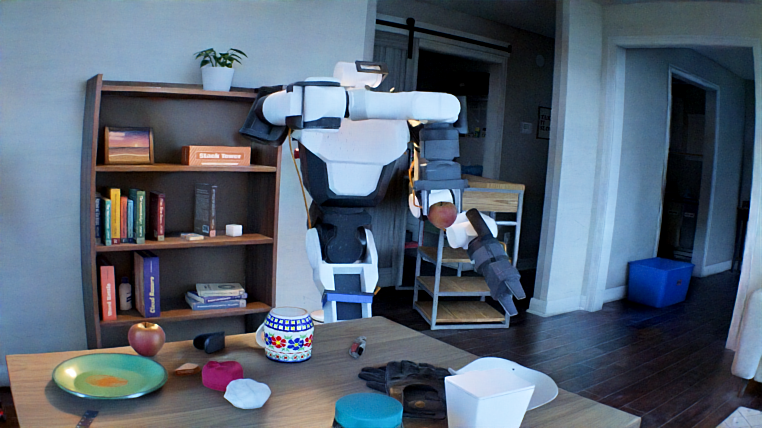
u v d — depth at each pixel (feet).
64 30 6.910
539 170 18.530
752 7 9.858
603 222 13.554
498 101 16.985
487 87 17.581
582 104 13.068
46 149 7.122
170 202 8.307
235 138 8.752
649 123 15.022
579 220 13.629
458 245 5.117
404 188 14.828
